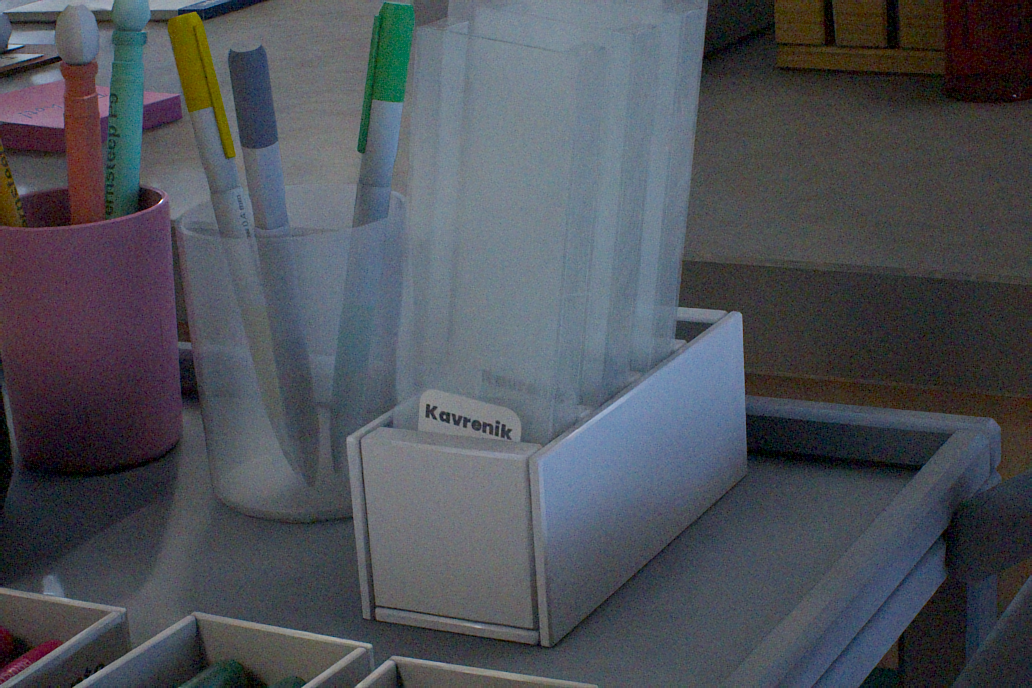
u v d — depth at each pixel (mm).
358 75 1143
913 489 619
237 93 619
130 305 707
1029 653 444
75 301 700
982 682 434
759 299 767
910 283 740
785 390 794
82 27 669
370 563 594
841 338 757
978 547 623
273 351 662
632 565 614
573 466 577
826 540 632
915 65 1052
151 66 1215
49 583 636
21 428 724
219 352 784
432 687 509
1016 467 763
